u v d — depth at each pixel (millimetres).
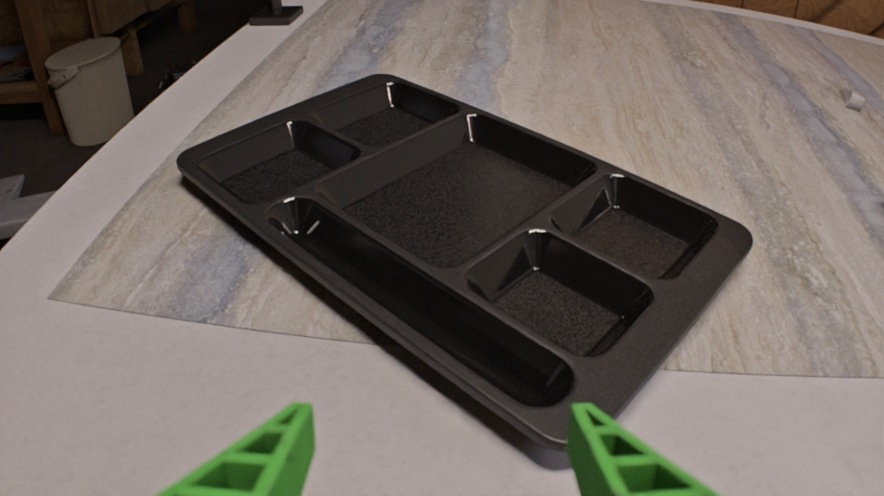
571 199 411
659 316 321
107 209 440
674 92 617
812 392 303
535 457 279
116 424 285
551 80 629
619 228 417
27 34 1897
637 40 749
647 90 618
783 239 414
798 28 879
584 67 662
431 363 300
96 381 307
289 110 516
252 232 415
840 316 349
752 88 643
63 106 1990
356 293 334
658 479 95
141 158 502
